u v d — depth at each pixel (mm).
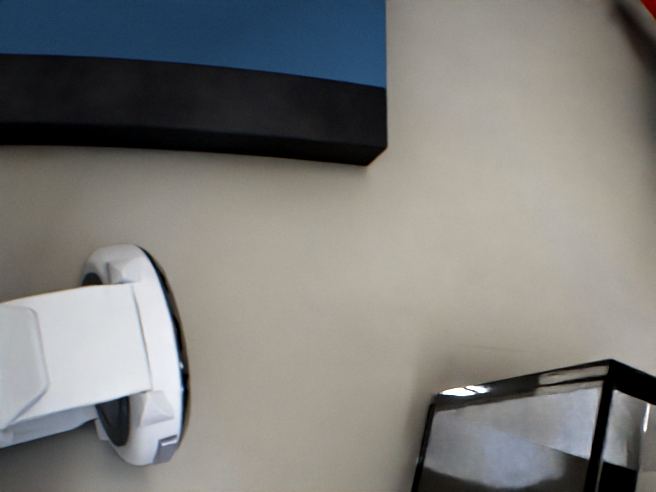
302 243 199
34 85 150
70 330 122
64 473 167
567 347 240
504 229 230
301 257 198
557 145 241
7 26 146
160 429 142
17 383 113
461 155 223
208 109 172
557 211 240
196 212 184
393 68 213
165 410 137
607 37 255
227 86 174
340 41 190
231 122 175
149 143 174
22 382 113
